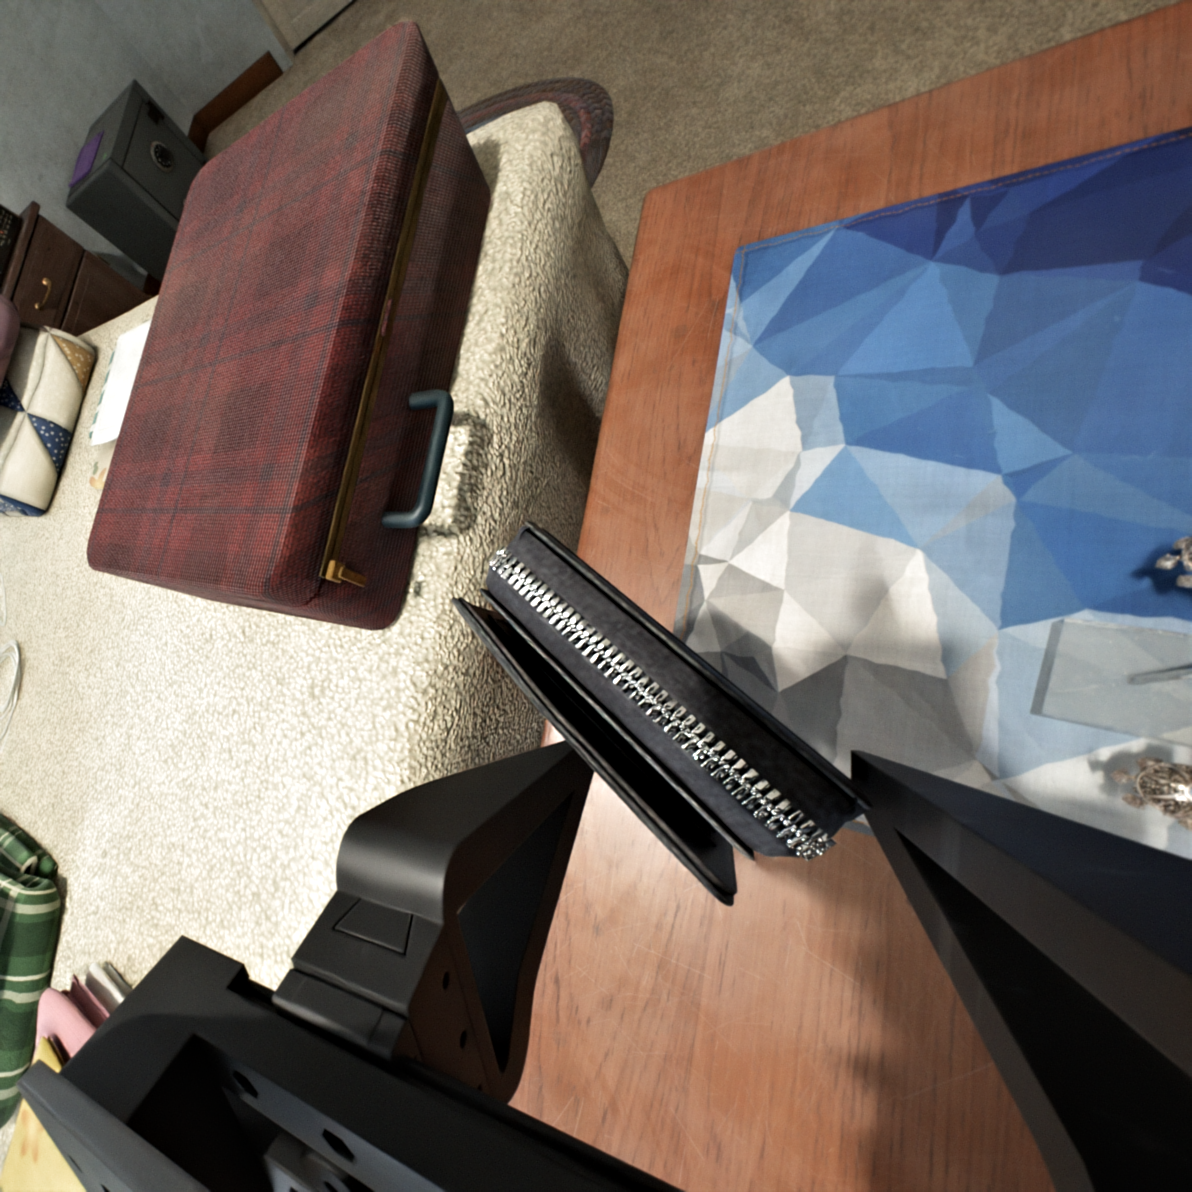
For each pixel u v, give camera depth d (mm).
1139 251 262
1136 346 256
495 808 85
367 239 347
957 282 301
